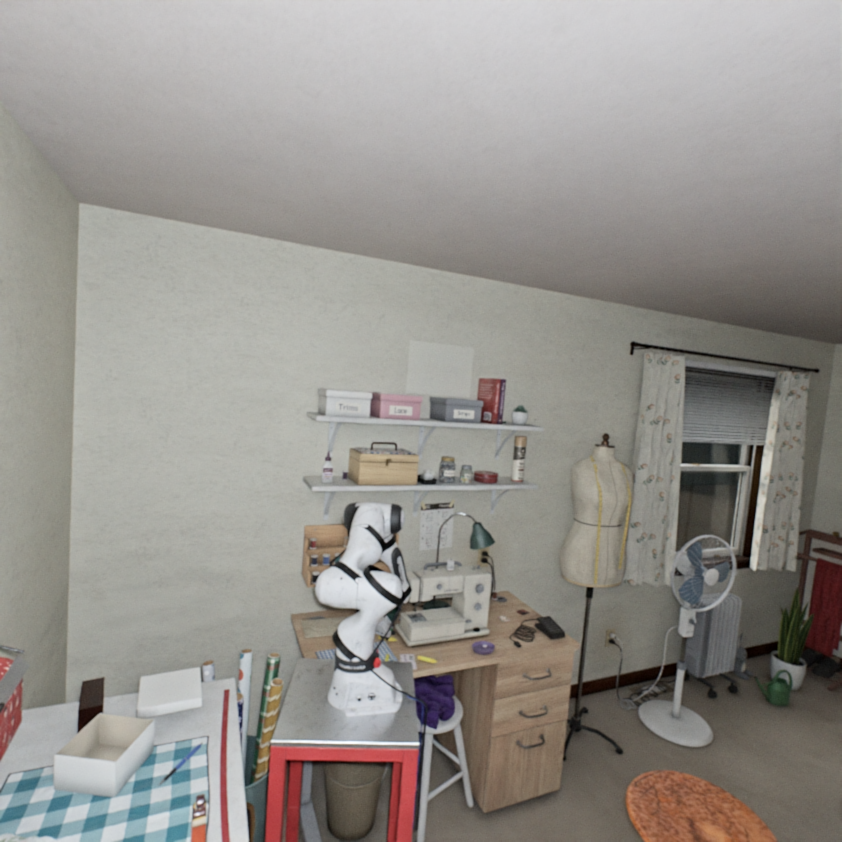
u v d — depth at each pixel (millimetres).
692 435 3228
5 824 1007
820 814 2336
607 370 2960
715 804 1508
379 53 889
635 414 3084
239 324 2126
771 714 3087
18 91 1113
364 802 1989
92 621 2015
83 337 1909
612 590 3153
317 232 1999
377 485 2219
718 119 1008
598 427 2975
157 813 1057
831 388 3855
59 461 1766
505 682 2132
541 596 2929
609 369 2965
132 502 2030
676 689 2900
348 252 2269
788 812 2332
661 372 2987
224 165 1423
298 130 1188
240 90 1040
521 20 784
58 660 1874
